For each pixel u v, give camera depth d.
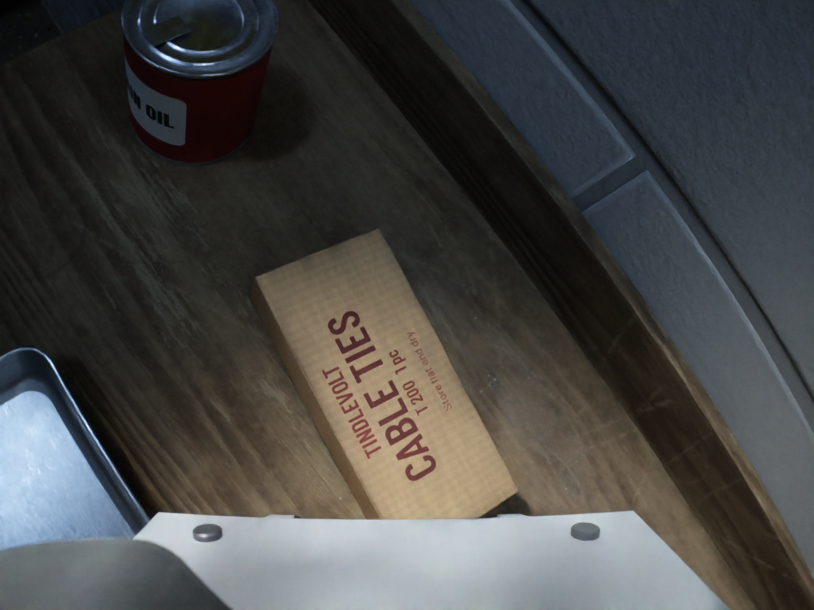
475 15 0.378
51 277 0.356
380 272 0.389
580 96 0.356
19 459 0.320
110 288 0.367
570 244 0.416
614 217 0.395
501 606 0.091
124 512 0.333
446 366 0.389
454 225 0.464
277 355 0.394
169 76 0.306
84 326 0.356
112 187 0.383
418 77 0.432
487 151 0.425
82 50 0.397
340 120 0.454
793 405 0.357
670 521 0.467
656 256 0.385
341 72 0.466
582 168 0.391
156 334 0.371
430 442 0.372
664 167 0.340
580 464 0.450
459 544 0.115
